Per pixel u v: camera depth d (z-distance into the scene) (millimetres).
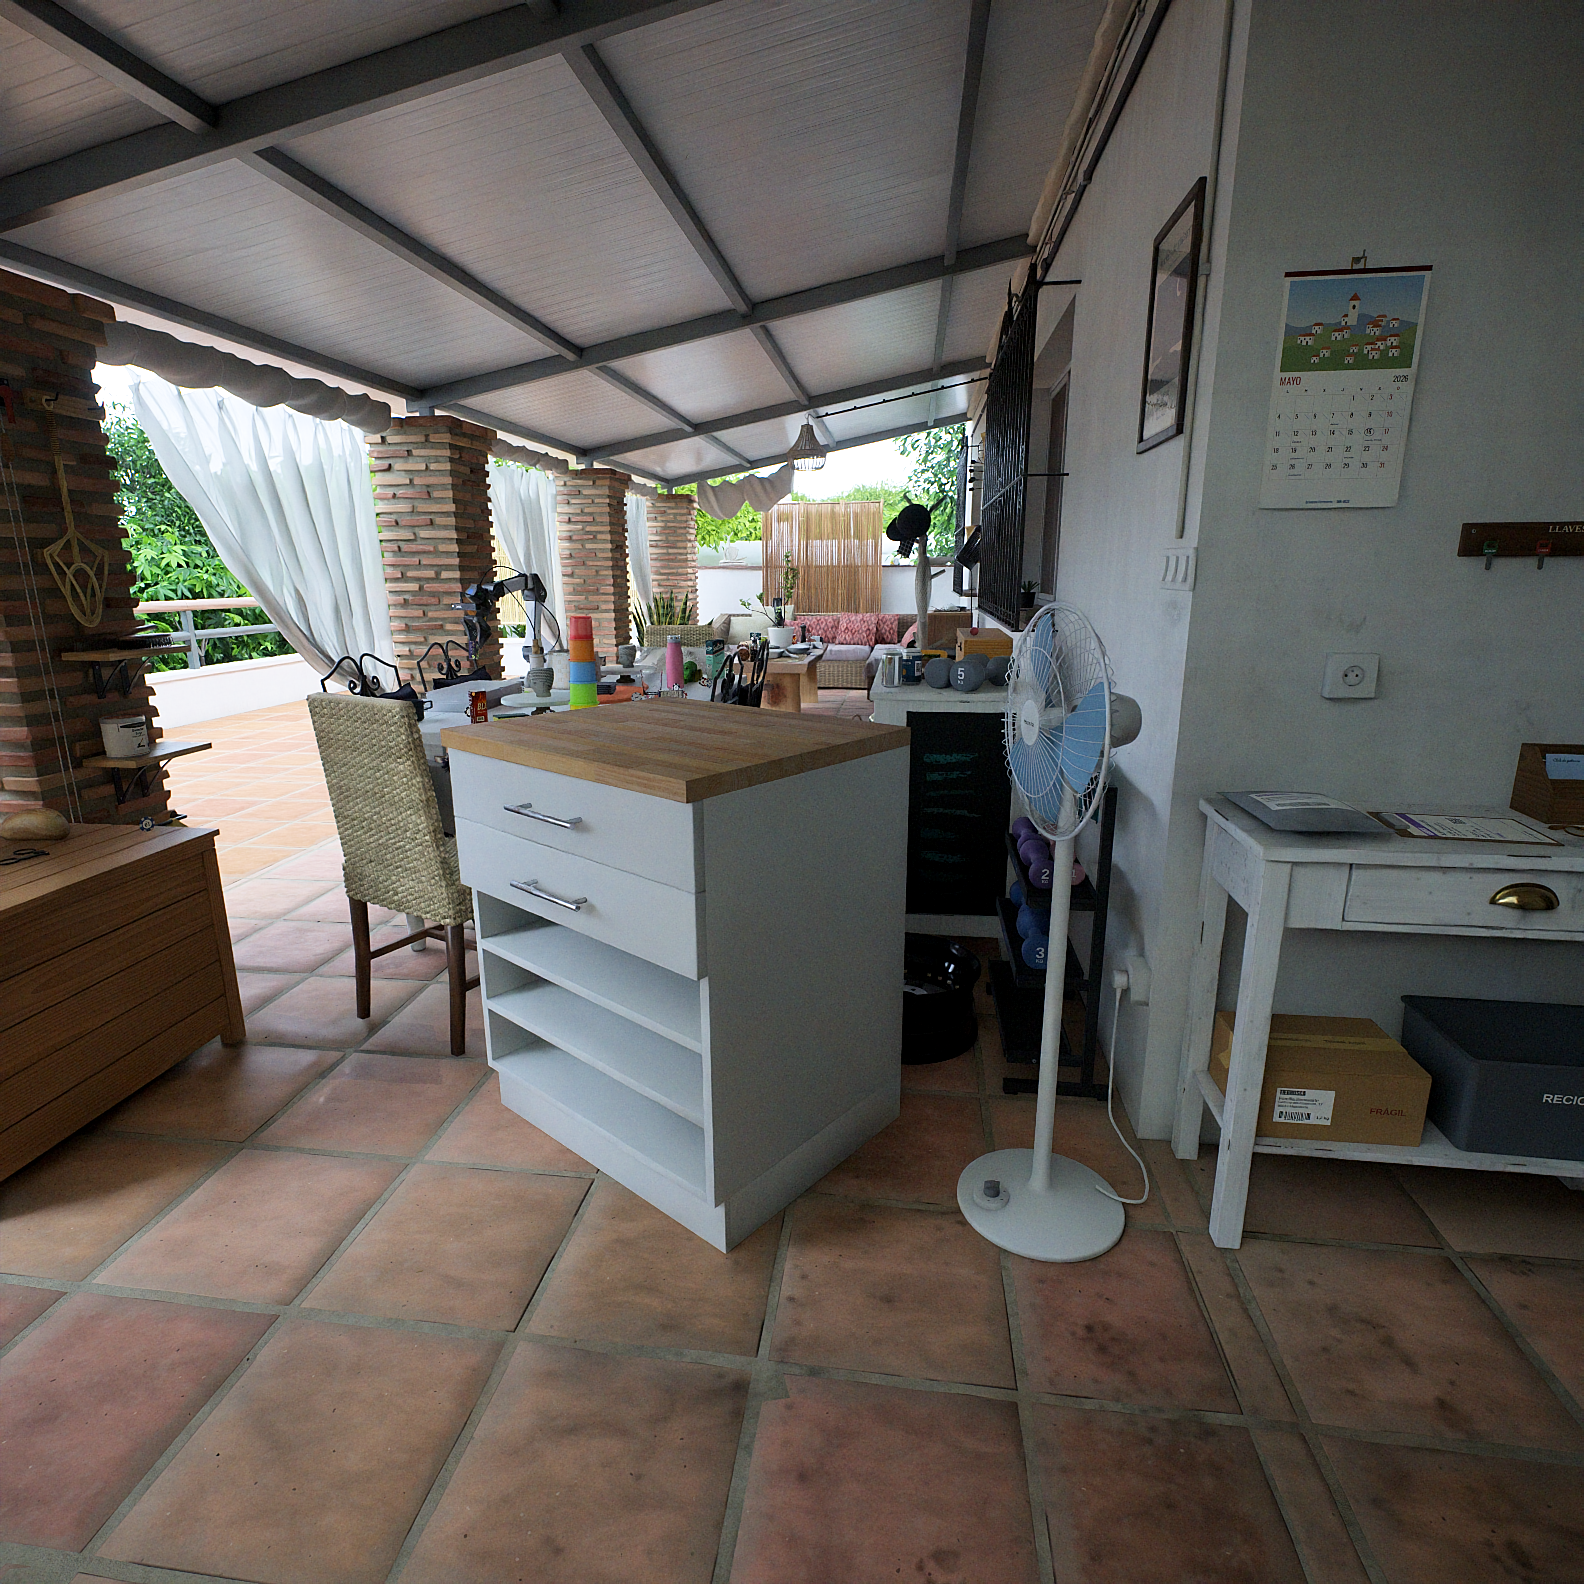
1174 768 1843
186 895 2300
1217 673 1787
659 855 1534
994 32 2485
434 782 2304
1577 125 1504
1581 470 1620
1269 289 1620
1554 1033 1797
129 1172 1950
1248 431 1679
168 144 2184
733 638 10031
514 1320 1559
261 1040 2496
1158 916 1928
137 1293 1624
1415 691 1745
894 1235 1754
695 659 4938
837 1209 1826
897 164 3175
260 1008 2681
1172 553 1862
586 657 2833
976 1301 1595
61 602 2494
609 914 1662
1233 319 1639
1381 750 1779
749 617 10109
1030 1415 1381
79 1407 1402
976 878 2864
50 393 2426
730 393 6129
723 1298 1604
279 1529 1222
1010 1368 1461
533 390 5107
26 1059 1891
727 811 1521
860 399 7221
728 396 6206
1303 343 1625
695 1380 1443
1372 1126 1660
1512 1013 1802
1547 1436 1342
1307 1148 1659
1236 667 1780
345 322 3604
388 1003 2705
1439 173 1545
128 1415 1388
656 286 3883
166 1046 2251
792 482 9199
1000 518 4063
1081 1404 1399
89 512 2586
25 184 2254
